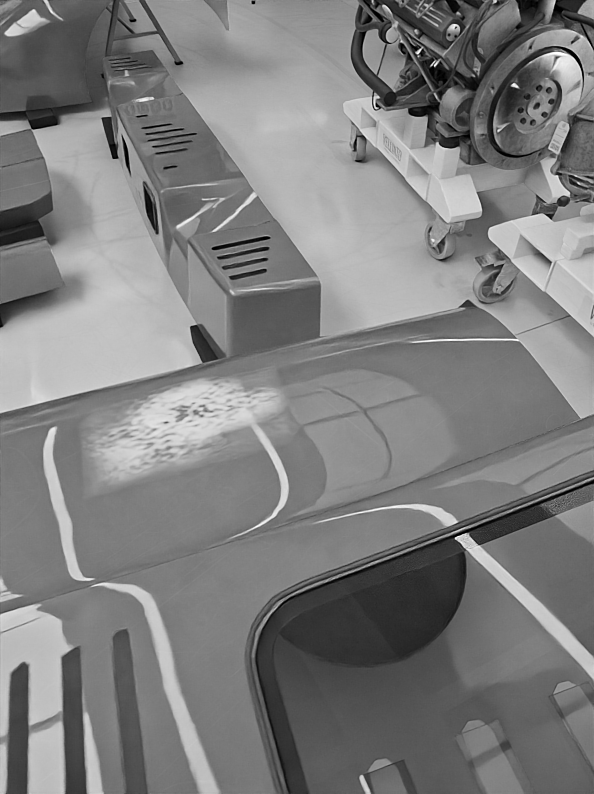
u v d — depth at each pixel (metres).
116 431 0.817
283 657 1.139
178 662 0.575
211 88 3.111
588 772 1.005
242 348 1.509
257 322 1.461
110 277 1.983
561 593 1.220
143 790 0.994
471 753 1.026
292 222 2.205
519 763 1.015
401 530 0.638
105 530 0.723
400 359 0.917
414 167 1.998
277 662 1.133
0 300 1.766
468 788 0.991
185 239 1.731
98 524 0.728
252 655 0.570
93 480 0.766
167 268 1.874
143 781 1.003
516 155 1.792
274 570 0.630
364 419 0.833
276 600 0.604
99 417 0.839
